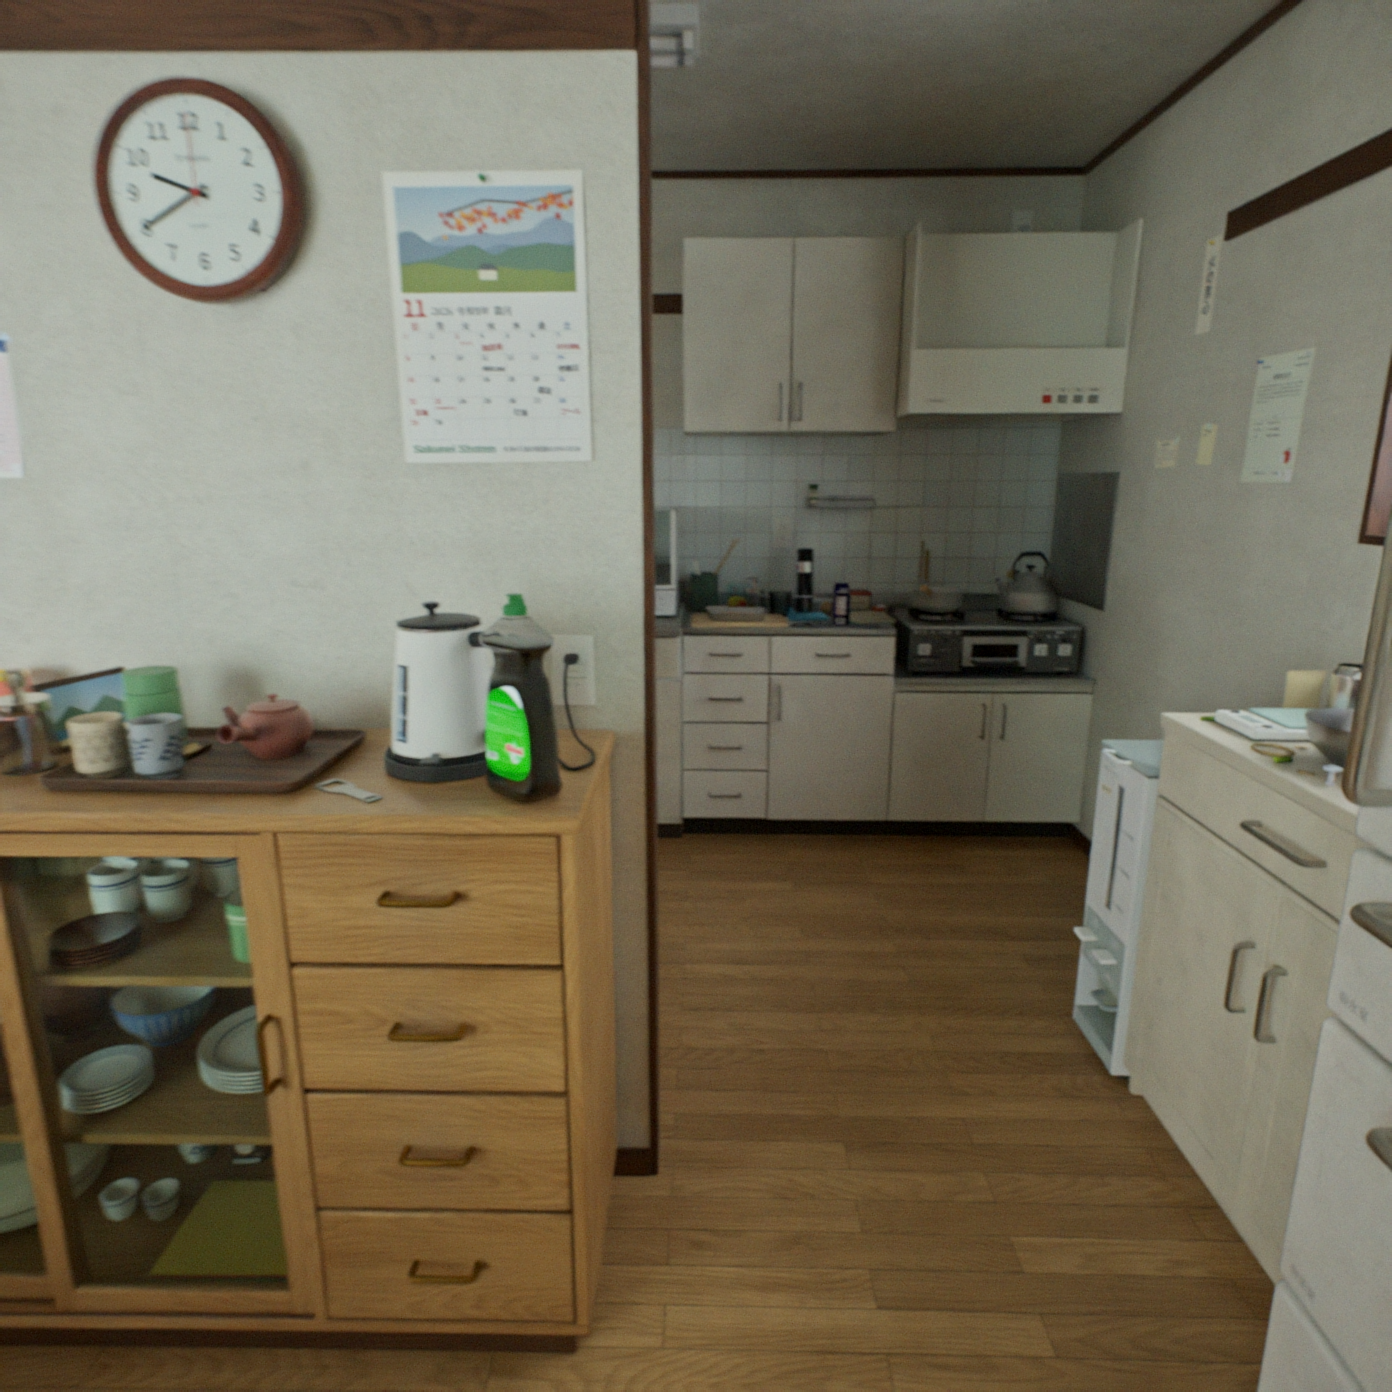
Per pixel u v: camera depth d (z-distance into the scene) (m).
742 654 3.156
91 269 1.401
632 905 1.631
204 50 1.321
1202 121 2.524
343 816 1.152
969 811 3.303
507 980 1.213
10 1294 1.387
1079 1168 1.780
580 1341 1.425
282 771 1.306
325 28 1.307
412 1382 1.363
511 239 1.374
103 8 1.308
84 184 1.373
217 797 1.215
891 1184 1.738
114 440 1.460
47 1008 1.518
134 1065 1.442
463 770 1.279
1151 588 2.787
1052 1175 1.762
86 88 1.343
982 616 3.400
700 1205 1.688
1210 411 2.467
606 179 1.355
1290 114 2.143
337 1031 1.237
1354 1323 0.916
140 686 1.357
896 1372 1.377
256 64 1.331
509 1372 1.377
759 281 3.086
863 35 2.305
